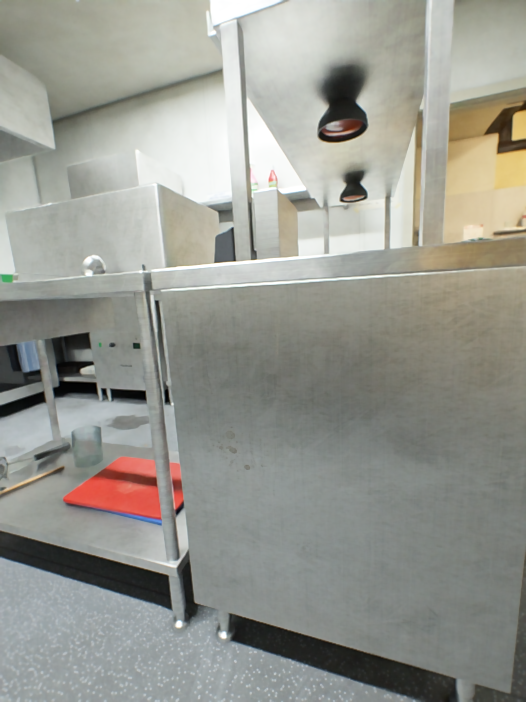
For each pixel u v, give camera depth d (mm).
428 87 456
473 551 536
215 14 526
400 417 533
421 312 494
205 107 2651
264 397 604
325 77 674
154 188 775
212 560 719
